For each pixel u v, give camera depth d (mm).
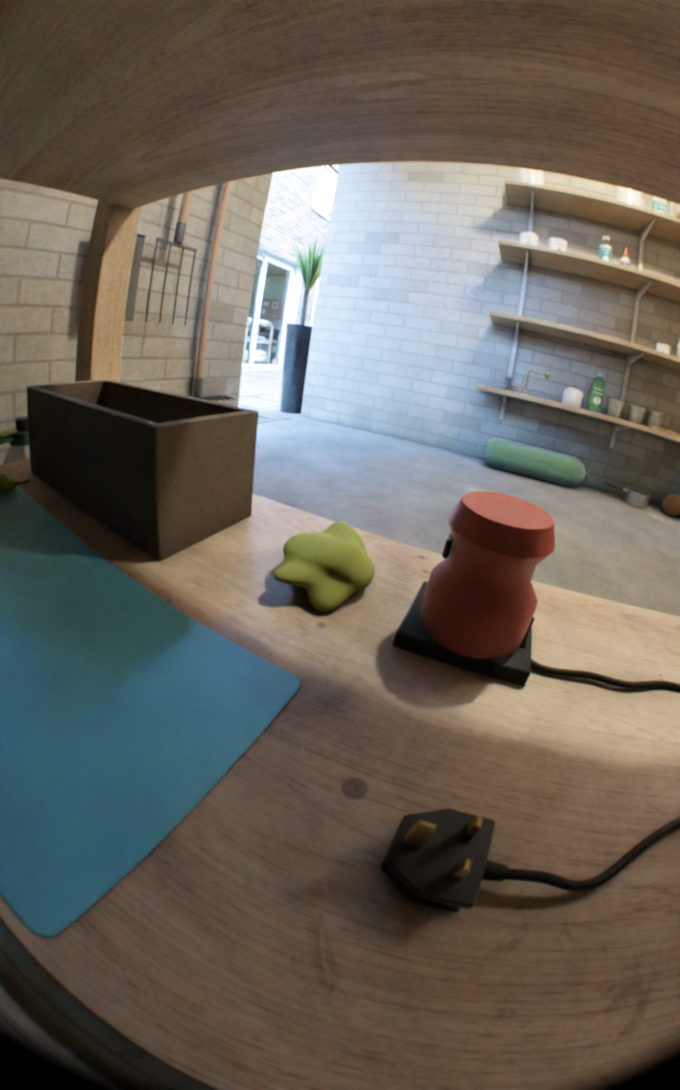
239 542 397
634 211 1340
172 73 187
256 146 340
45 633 201
